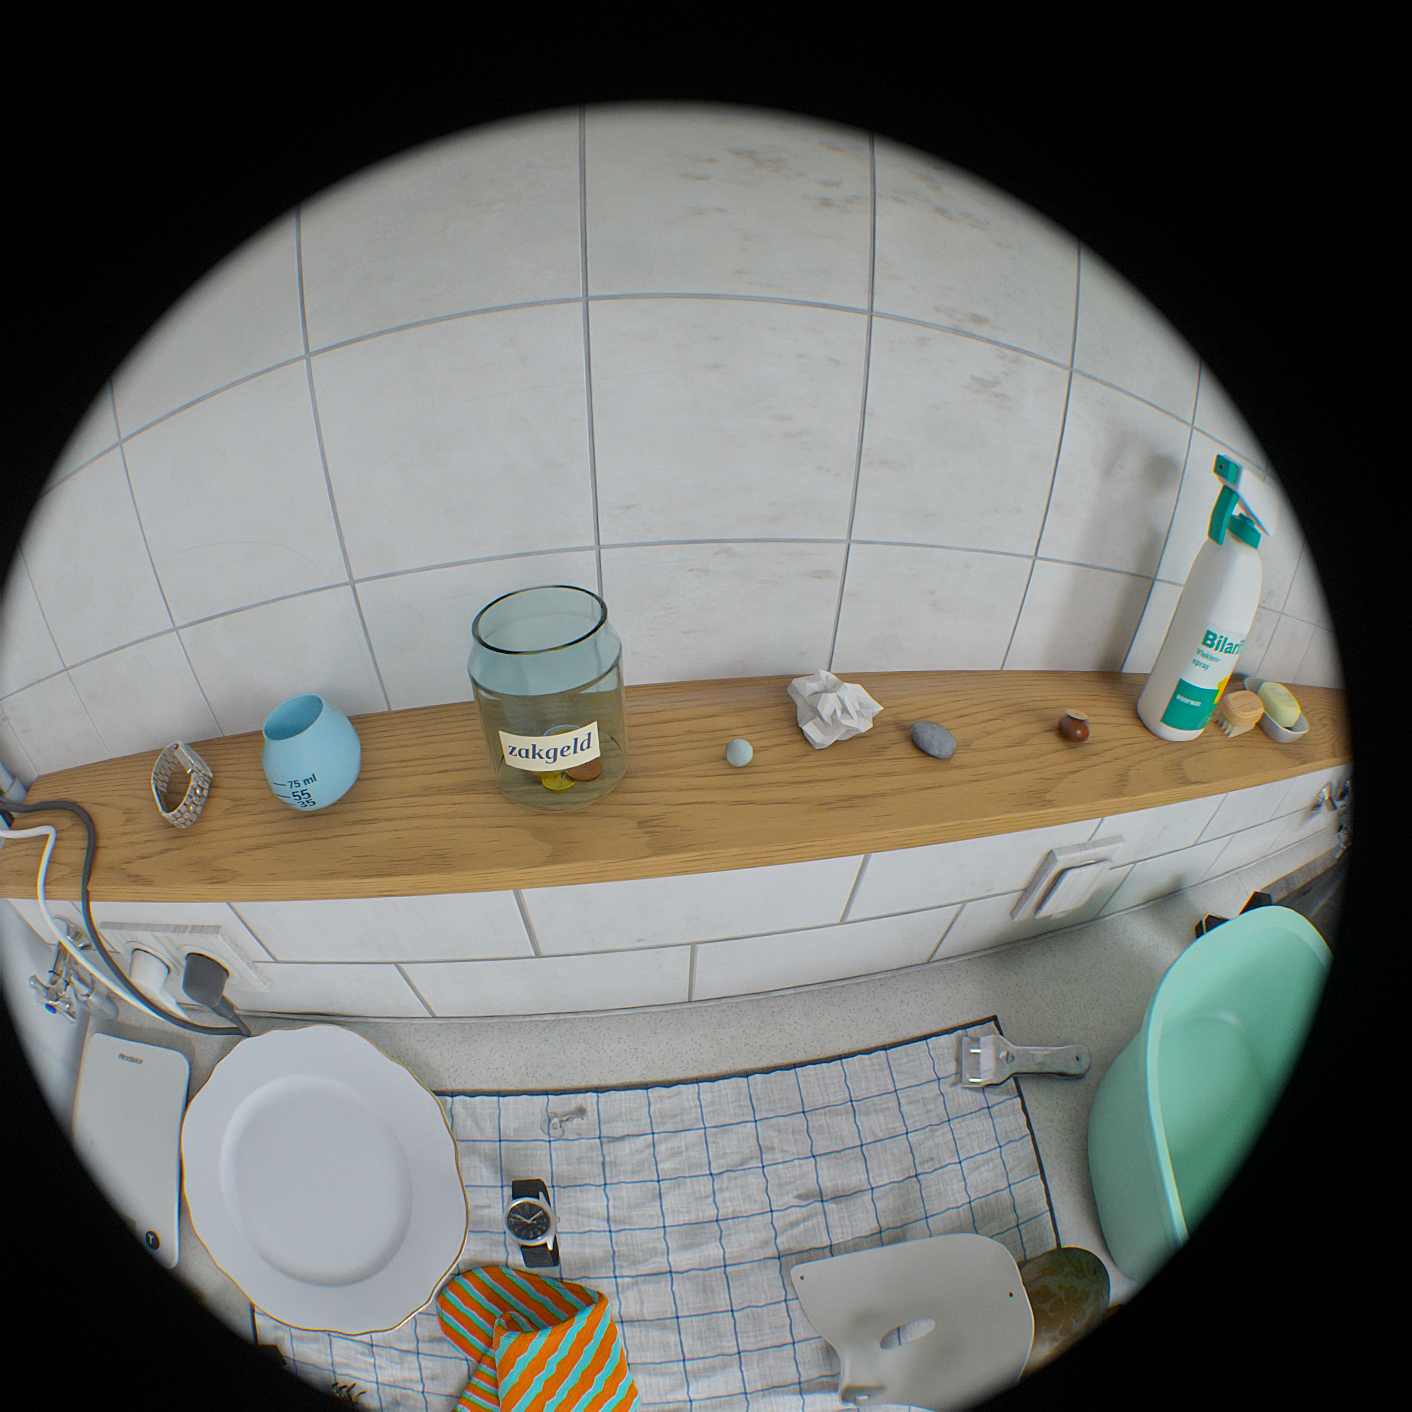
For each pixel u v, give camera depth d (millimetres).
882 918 417
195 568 297
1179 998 363
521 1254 328
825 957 445
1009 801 342
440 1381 243
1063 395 274
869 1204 349
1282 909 329
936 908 419
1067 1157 347
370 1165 358
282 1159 348
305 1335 246
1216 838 445
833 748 373
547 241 209
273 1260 282
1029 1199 328
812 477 323
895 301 241
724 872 354
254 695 375
